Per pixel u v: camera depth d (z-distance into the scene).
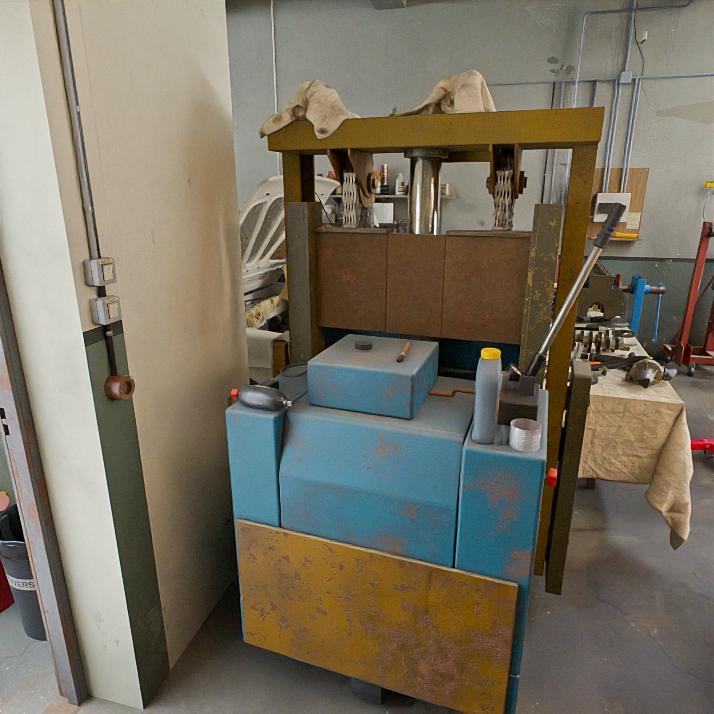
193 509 1.911
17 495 1.512
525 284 1.667
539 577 2.296
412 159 1.732
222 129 1.905
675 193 4.872
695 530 2.621
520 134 1.525
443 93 1.616
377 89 5.252
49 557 1.542
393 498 1.401
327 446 1.466
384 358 1.515
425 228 1.773
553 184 5.104
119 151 1.401
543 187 5.118
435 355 1.646
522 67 4.884
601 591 2.216
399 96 5.220
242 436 1.518
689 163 4.776
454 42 4.963
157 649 1.754
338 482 1.451
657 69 4.632
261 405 1.477
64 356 1.358
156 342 1.621
